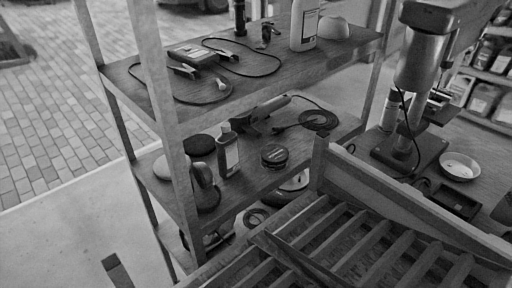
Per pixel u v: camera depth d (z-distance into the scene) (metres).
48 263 1.877
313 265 0.802
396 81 0.897
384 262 0.743
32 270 1.843
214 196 1.047
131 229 2.074
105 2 6.634
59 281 1.787
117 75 0.896
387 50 4.089
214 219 0.974
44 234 2.041
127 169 2.525
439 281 0.821
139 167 1.163
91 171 2.511
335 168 1.072
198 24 5.286
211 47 1.048
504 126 2.761
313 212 0.985
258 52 1.004
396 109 1.267
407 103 1.164
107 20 5.611
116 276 0.644
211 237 1.341
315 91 3.474
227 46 1.053
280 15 1.311
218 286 0.830
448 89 1.178
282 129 1.299
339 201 0.993
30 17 5.816
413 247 0.951
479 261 0.700
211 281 0.800
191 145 1.215
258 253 0.878
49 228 2.078
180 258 1.322
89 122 3.056
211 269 0.867
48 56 4.381
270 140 1.281
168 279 1.802
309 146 1.247
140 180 1.163
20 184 2.405
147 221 2.123
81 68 4.033
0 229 2.079
